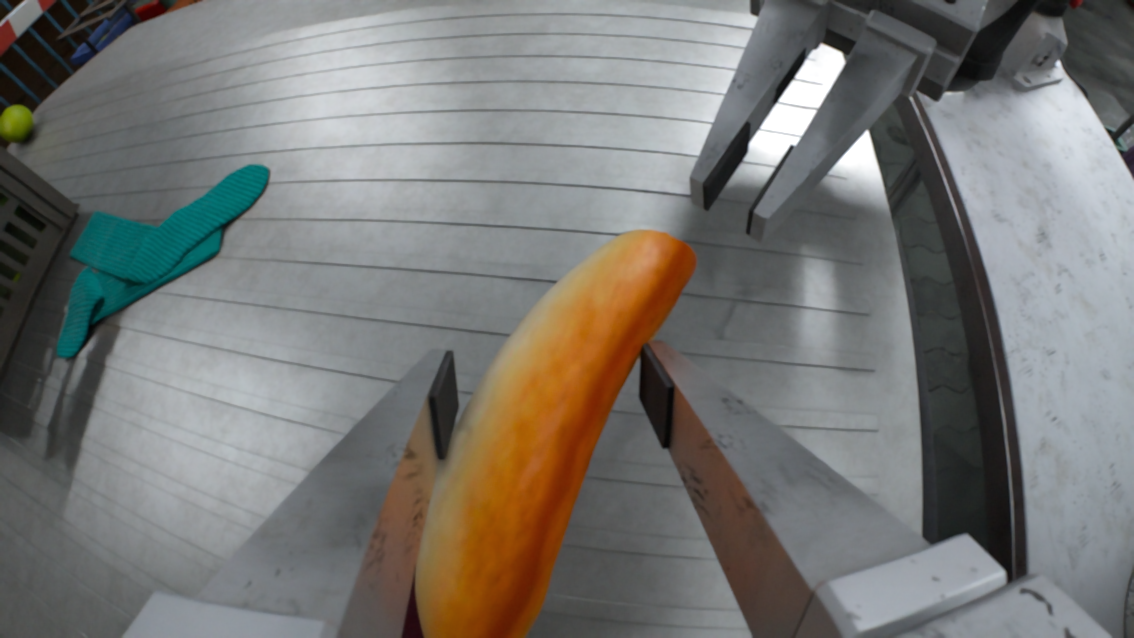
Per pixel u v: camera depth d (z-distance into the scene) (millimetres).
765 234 163
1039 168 391
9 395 344
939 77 158
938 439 1026
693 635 254
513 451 128
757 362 323
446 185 400
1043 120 425
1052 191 378
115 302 377
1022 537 257
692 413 110
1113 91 1627
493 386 138
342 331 350
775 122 414
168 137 487
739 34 475
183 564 276
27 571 262
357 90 471
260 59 531
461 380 329
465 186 398
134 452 314
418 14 529
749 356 324
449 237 378
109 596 260
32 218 385
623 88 439
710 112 421
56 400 338
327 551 62
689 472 112
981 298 352
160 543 282
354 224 391
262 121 468
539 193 390
